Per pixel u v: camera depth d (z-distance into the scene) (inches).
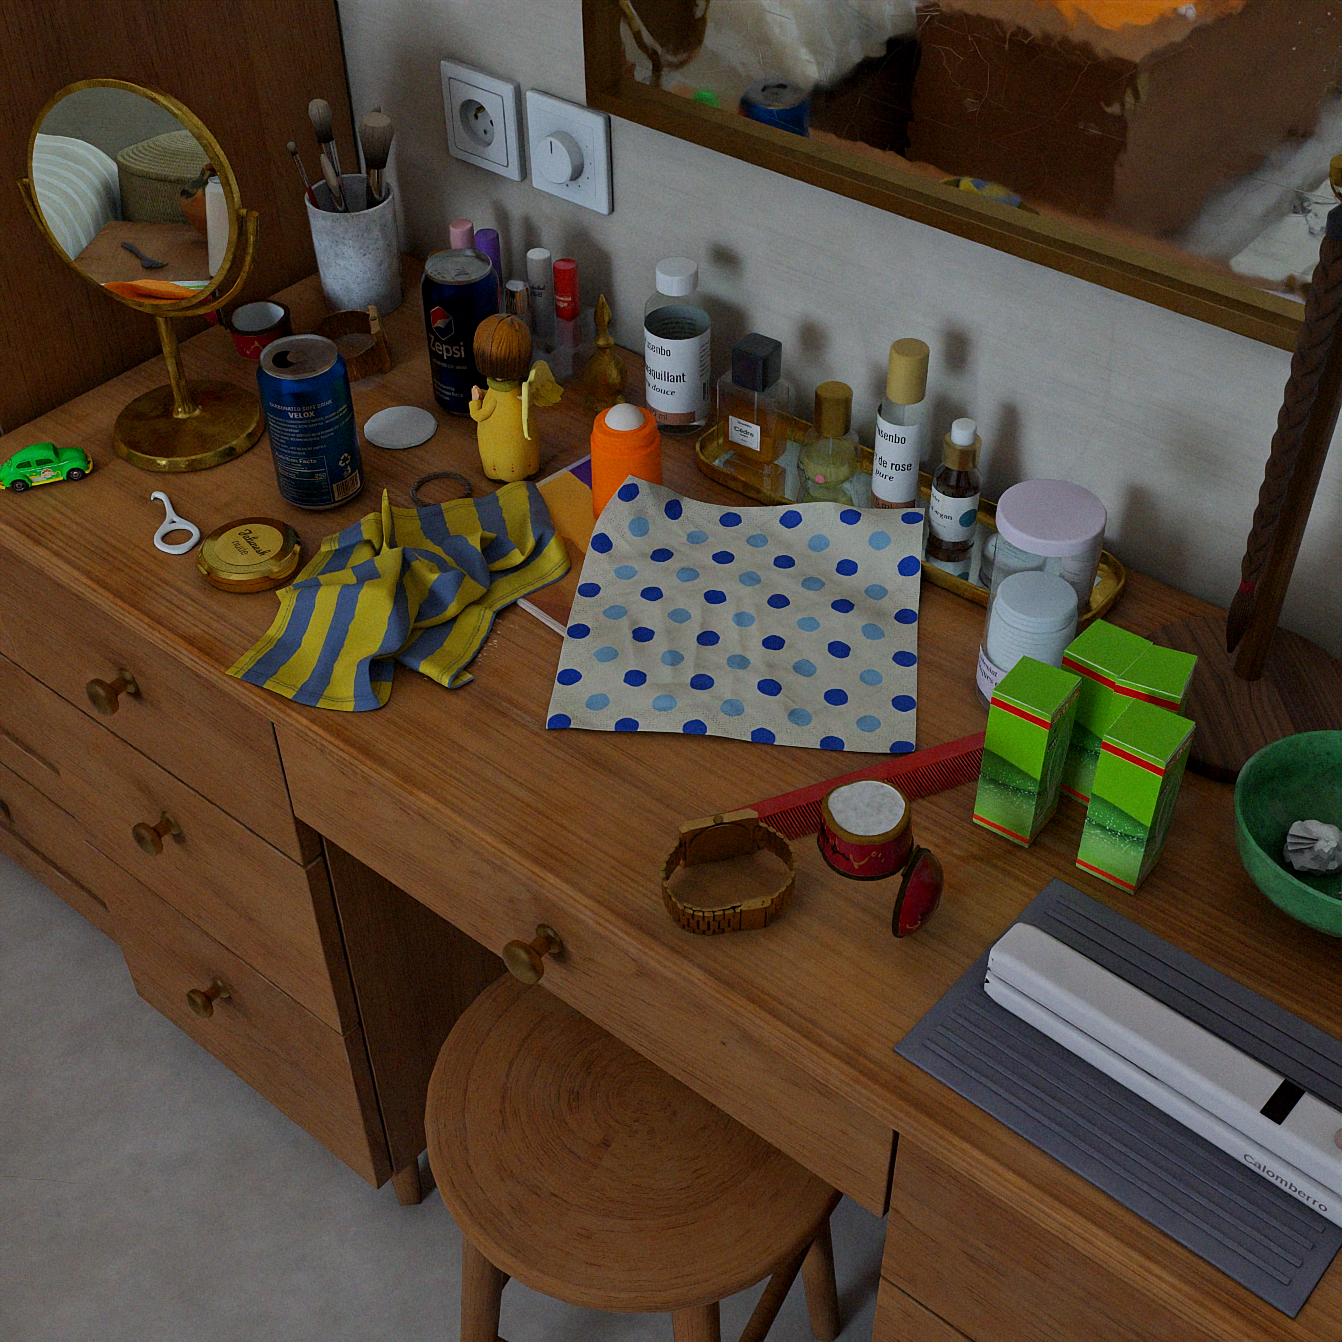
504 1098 49.98
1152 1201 33.58
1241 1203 33.48
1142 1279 32.99
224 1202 67.42
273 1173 68.34
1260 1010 36.90
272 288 60.55
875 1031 36.77
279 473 50.01
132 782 56.95
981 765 39.92
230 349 57.48
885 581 47.65
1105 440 46.69
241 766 50.25
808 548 48.75
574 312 54.94
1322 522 43.68
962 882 39.82
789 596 47.20
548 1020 52.00
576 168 53.35
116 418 54.51
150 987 68.13
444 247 60.79
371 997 57.16
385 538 48.01
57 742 59.70
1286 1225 33.17
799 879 39.95
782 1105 40.07
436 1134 49.12
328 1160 68.73
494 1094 50.08
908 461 48.00
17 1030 73.62
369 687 44.22
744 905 38.19
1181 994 37.24
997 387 48.12
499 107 54.54
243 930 57.61
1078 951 38.11
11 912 78.47
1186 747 37.53
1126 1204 33.57
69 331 54.71
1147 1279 32.88
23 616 55.31
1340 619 44.87
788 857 39.46
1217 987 37.31
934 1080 35.84
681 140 50.87
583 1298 45.65
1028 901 39.37
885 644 45.86
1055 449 47.96
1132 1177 33.92
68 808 67.33
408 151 59.27
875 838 36.25
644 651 45.60
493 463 50.97
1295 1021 36.68
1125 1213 33.53
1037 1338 38.19
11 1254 65.91
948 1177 37.02
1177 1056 34.08
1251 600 40.23
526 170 55.92
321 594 46.23
